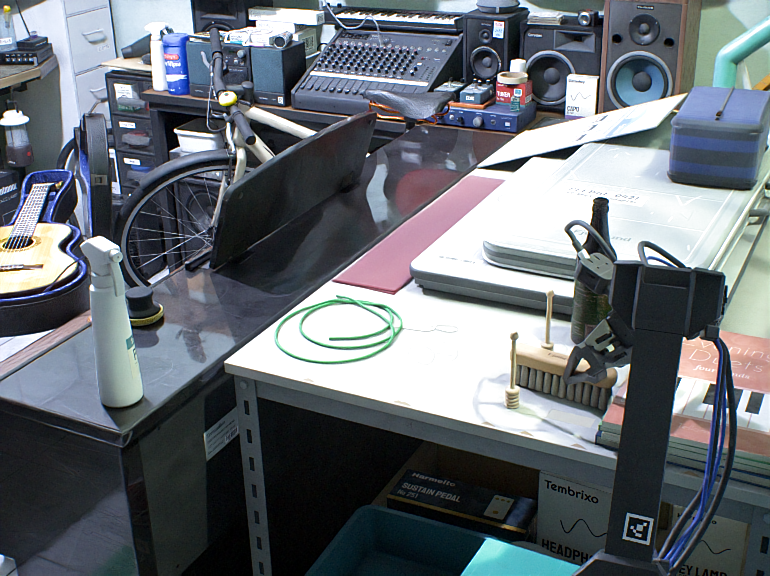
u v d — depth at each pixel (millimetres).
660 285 923
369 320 1655
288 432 1837
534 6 3548
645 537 910
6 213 4102
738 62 2535
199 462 1604
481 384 1467
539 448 1345
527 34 3373
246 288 1806
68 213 3430
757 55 3278
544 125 3293
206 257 1915
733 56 2518
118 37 4428
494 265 1730
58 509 1542
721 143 1851
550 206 1838
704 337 924
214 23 3826
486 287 1675
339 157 2149
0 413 1517
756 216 1843
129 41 4409
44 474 1524
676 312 916
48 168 4491
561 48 3337
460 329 1619
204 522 1645
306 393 1511
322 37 3973
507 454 1387
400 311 1681
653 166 2016
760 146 1877
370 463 2518
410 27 3602
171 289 1811
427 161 2400
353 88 3475
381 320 1654
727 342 1474
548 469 1366
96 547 1534
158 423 1493
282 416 1808
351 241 1983
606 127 2234
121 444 1410
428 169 2349
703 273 922
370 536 1929
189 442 1570
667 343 917
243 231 1906
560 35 3332
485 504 1946
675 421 1295
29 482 1549
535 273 1697
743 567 1881
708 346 1465
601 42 3267
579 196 1878
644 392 920
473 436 1402
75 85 4250
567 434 1348
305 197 2088
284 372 1513
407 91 3401
